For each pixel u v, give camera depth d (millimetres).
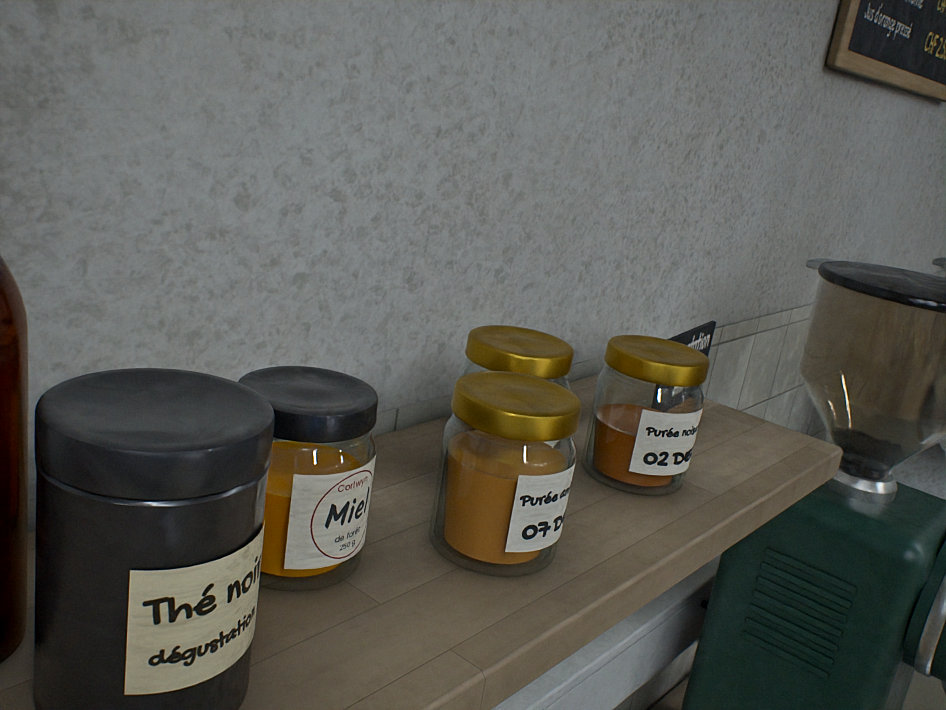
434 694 354
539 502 432
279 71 459
